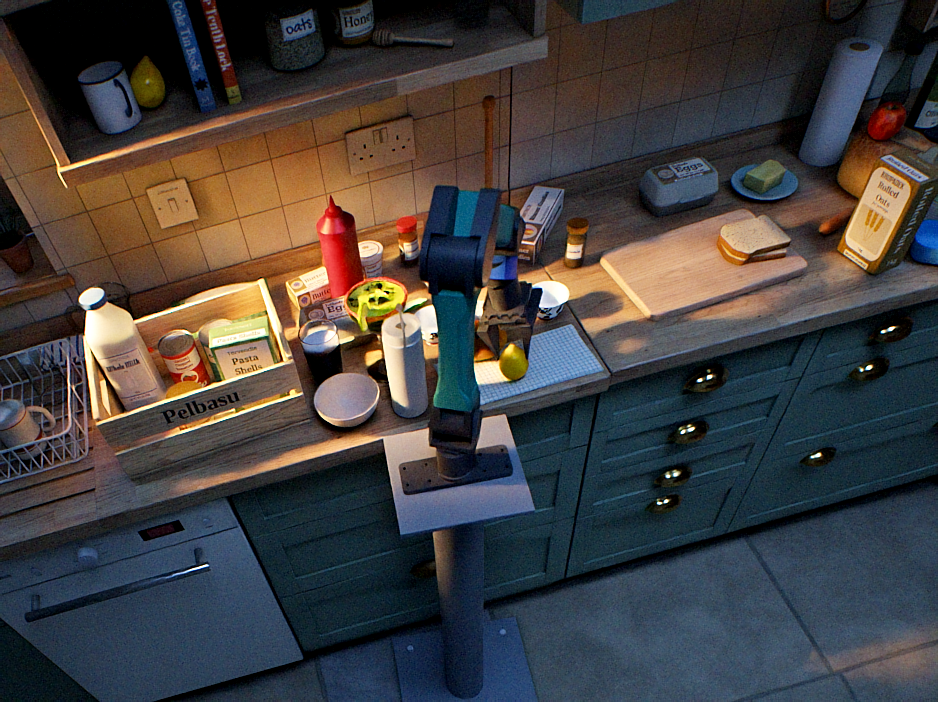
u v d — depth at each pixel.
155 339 1.442
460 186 1.586
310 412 1.424
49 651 1.738
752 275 1.418
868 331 1.489
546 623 2.143
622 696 2.000
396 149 1.478
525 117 1.489
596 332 1.424
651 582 2.161
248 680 2.190
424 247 0.948
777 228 1.438
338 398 1.401
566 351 1.406
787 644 2.005
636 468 1.699
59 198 1.413
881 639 1.972
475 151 1.527
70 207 1.433
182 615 1.743
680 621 2.085
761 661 1.992
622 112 1.524
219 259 1.601
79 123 1.216
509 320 1.268
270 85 1.184
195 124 1.153
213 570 1.623
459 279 0.957
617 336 1.411
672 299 1.414
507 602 2.200
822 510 2.203
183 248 1.560
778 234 1.429
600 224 1.592
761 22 1.425
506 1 1.199
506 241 1.102
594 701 2.004
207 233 1.545
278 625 1.886
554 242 1.582
